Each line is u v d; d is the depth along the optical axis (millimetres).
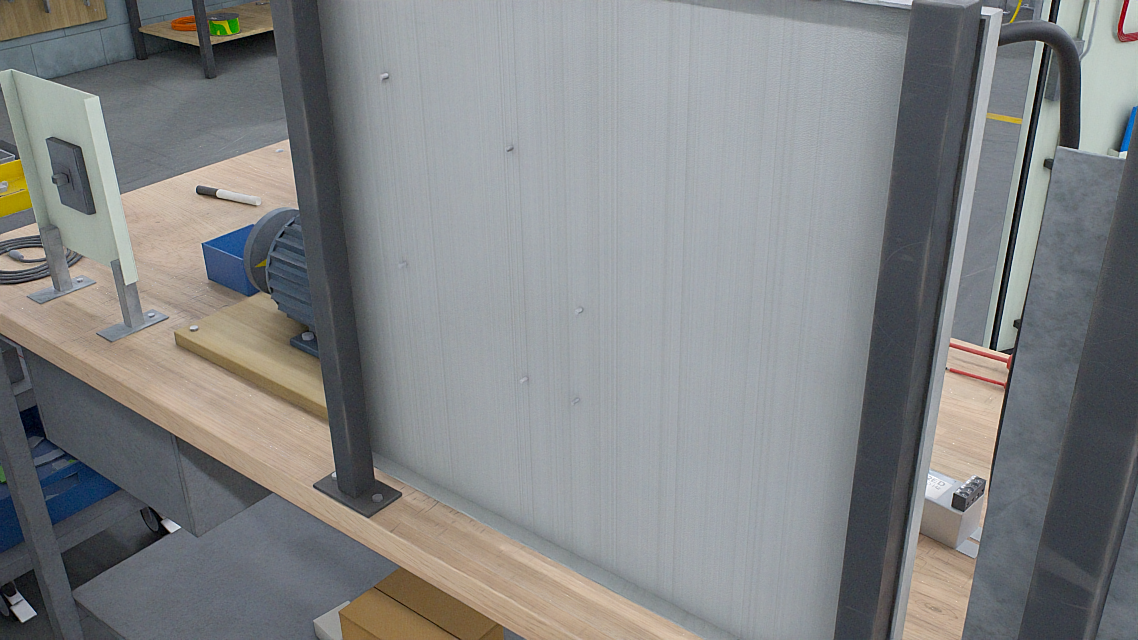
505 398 1051
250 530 2294
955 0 613
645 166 841
